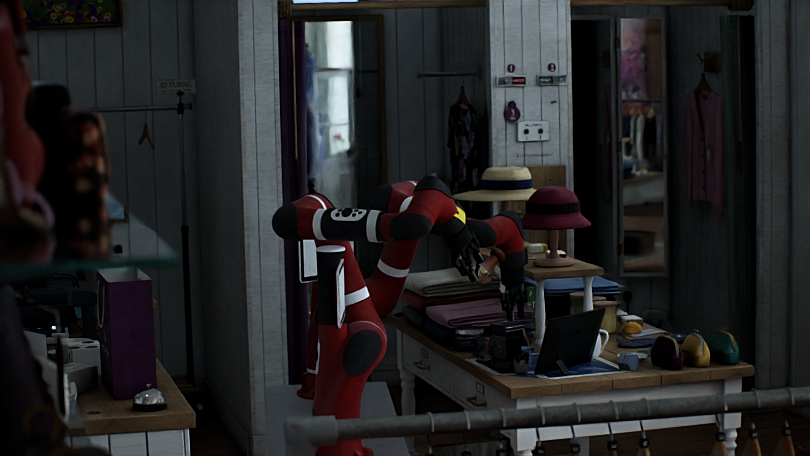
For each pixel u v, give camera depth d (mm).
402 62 8463
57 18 7944
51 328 4930
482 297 5856
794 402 2742
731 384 5062
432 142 8551
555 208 5469
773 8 7577
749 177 7758
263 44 6962
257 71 6968
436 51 8505
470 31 8036
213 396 8056
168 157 8196
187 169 8228
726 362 5070
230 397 7639
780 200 7689
